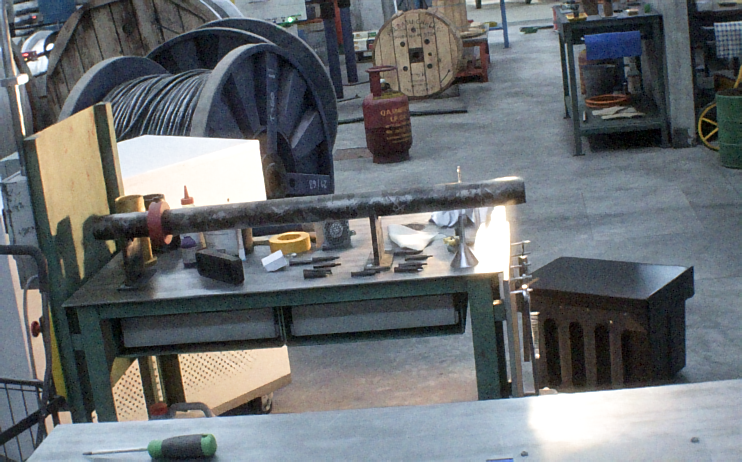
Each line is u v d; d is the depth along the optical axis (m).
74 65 8.150
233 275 2.721
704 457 1.410
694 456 1.416
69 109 4.929
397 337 2.738
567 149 7.961
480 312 2.632
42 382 2.481
